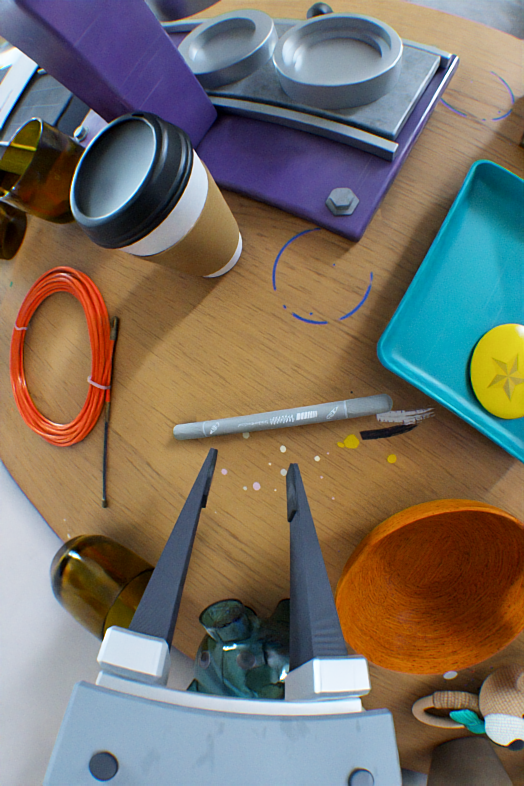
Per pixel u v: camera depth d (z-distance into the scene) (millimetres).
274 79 150
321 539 189
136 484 235
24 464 295
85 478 257
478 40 118
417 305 157
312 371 184
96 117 217
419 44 117
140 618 69
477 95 129
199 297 205
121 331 229
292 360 188
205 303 204
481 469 154
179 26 174
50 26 61
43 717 127
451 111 138
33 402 278
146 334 221
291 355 188
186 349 211
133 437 232
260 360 194
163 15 105
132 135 94
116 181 98
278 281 187
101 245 114
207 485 131
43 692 145
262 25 132
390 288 166
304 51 136
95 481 252
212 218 132
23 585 219
